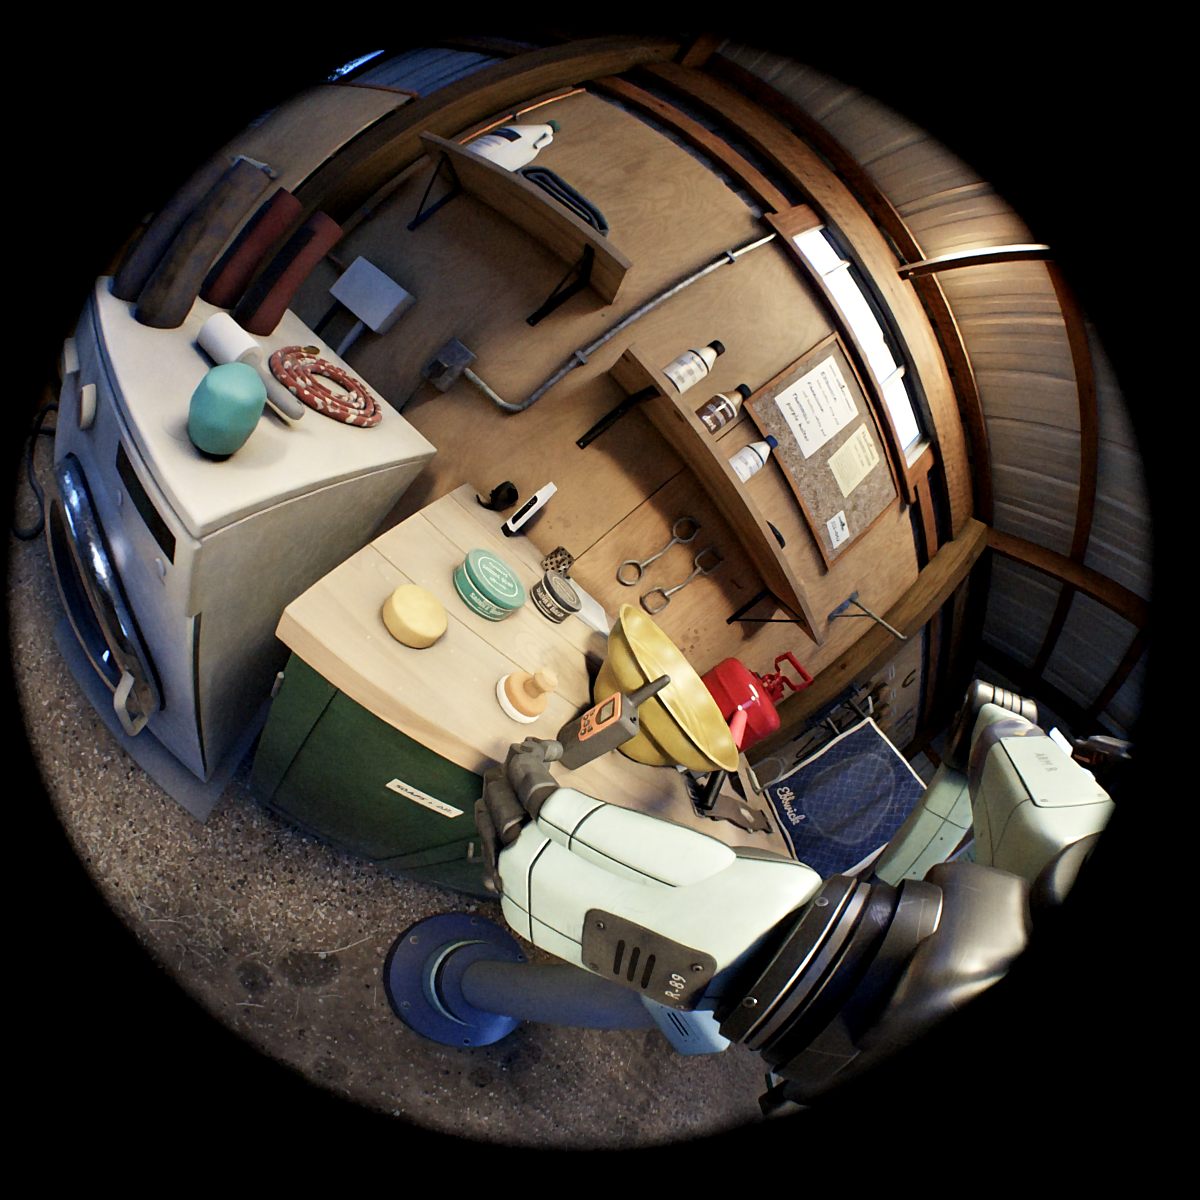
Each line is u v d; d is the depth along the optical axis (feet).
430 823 1.309
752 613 3.225
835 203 1.107
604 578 2.929
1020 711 0.366
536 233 1.496
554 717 1.320
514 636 1.522
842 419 2.301
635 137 1.007
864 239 1.279
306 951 0.831
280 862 1.308
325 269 1.412
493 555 1.599
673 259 1.717
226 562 0.614
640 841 0.242
